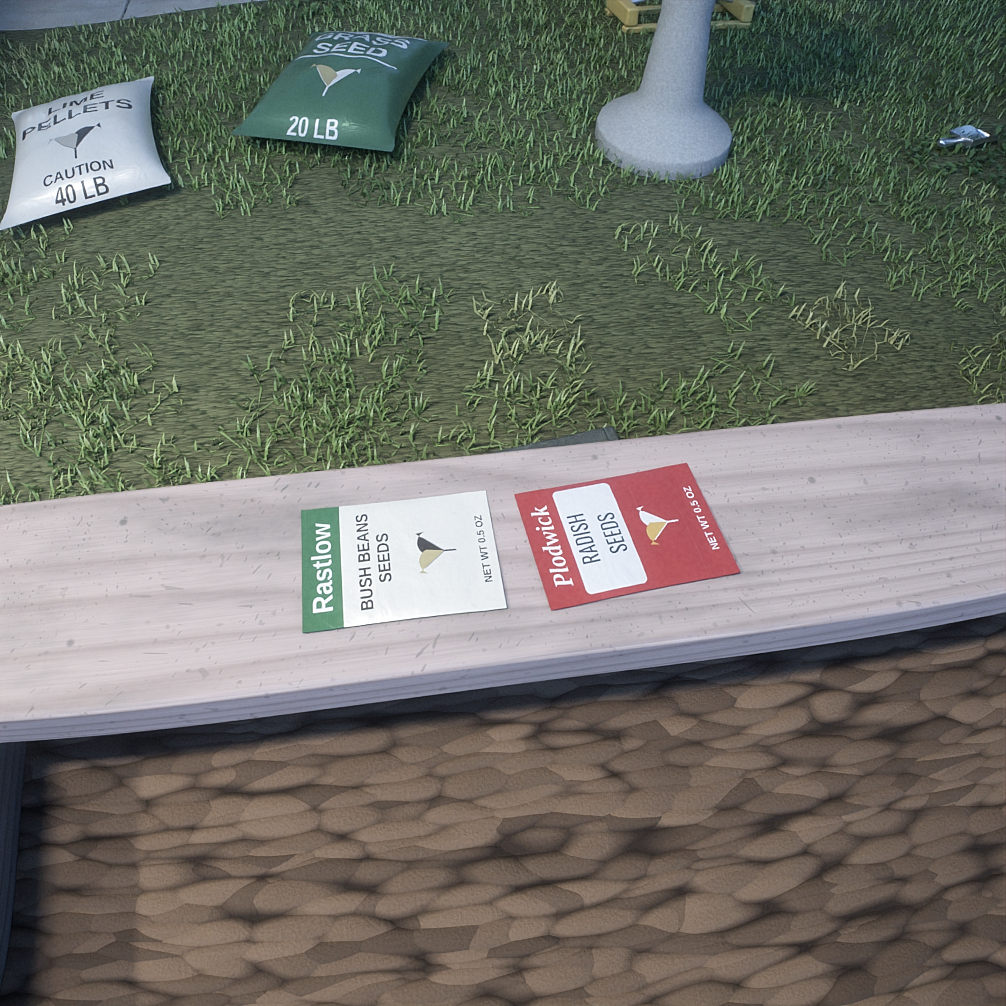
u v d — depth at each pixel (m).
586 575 0.429
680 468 0.473
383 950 0.430
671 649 0.420
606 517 0.450
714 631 0.414
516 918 0.441
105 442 1.211
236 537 0.444
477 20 1.992
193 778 0.483
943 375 1.314
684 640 0.413
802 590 0.428
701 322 1.374
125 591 0.424
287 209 1.546
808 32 2.052
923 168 1.690
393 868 0.455
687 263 1.451
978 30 2.123
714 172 1.630
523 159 1.646
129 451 1.201
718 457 0.479
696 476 0.471
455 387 1.284
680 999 0.414
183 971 0.419
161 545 0.440
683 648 0.421
